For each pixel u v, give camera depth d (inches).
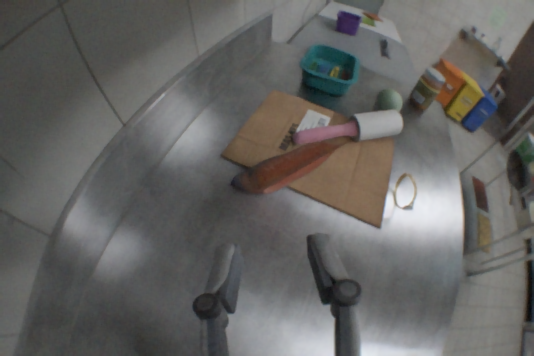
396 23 63.92
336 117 15.53
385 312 8.32
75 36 4.47
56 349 3.86
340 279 2.74
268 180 5.29
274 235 10.78
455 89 60.66
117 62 7.42
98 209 8.64
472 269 36.74
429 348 6.38
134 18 6.90
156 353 6.71
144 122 10.34
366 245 10.48
